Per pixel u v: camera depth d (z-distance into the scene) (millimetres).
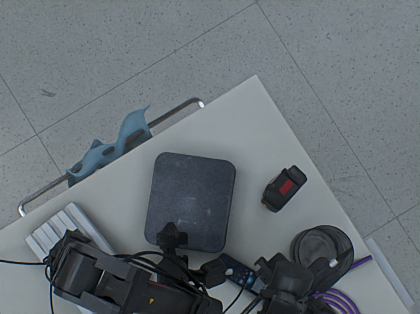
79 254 1254
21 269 1682
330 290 1665
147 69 2566
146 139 1768
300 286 1262
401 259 2498
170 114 1750
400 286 1744
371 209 2516
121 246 1687
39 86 2559
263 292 1283
